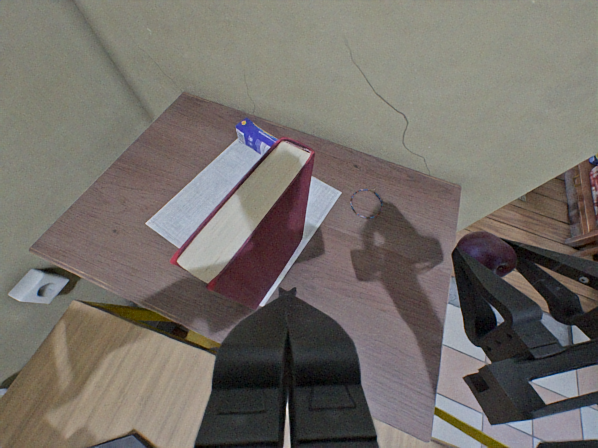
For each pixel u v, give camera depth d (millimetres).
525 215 1331
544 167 379
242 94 493
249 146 466
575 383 983
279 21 345
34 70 442
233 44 404
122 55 532
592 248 1145
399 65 333
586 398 101
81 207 412
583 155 342
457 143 401
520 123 338
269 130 513
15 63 417
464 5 259
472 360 1001
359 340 343
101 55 533
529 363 122
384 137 447
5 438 311
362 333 347
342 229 419
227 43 407
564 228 1306
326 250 400
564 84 283
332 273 384
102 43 524
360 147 491
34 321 612
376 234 418
